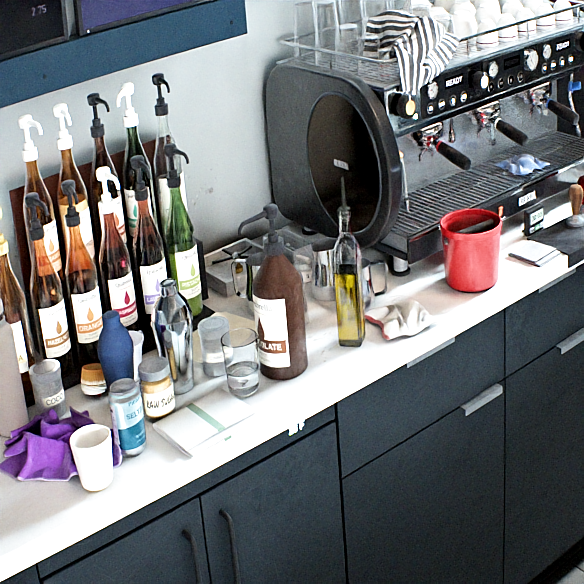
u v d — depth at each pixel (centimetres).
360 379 222.4
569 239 267.7
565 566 308.6
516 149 301.4
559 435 281.1
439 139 282.7
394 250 257.0
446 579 263.0
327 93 255.9
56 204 242.4
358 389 222.8
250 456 212.3
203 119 274.6
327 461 225.9
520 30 280.0
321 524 229.1
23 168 245.3
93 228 250.1
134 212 247.3
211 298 261.7
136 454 201.0
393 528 244.9
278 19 282.4
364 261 247.0
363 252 276.3
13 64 227.6
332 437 225.2
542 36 276.6
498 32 275.8
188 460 198.3
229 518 207.3
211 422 206.7
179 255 243.0
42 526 183.8
